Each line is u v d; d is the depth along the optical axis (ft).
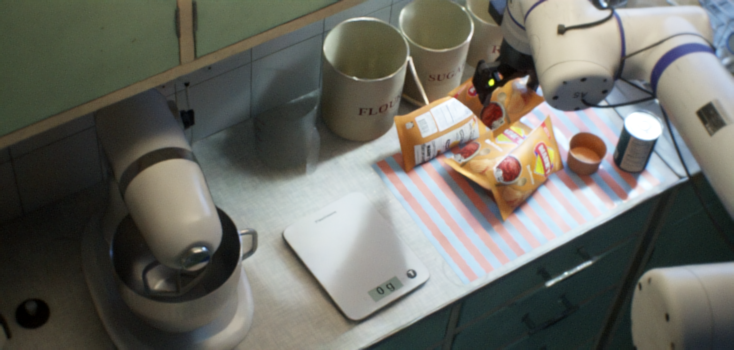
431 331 7.203
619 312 8.909
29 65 4.974
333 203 7.237
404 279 6.946
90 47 5.095
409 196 7.376
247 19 5.521
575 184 7.520
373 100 7.315
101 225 6.958
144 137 6.044
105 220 6.901
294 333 6.753
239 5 5.425
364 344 6.741
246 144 7.540
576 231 7.307
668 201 7.902
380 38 7.561
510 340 8.058
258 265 7.008
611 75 5.655
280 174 7.416
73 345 6.615
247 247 7.078
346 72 7.786
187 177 5.941
